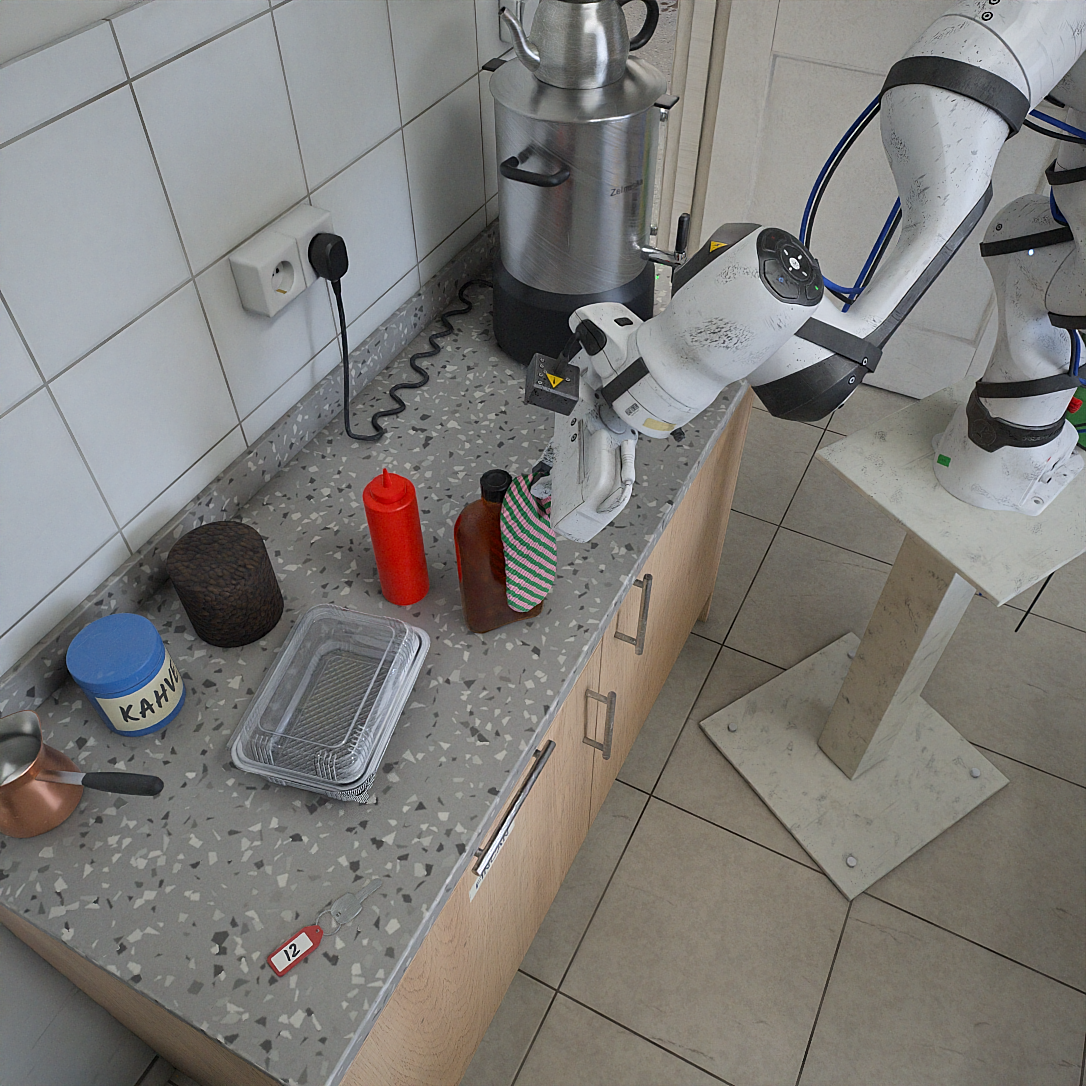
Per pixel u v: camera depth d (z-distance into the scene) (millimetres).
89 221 848
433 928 1011
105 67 809
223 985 799
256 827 894
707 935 1708
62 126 792
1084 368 1161
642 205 1209
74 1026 1272
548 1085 1546
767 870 1789
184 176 927
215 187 969
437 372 1361
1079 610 2211
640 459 1239
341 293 1228
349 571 1108
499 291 1317
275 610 1042
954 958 1682
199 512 1106
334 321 1235
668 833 1838
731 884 1771
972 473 1290
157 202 909
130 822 897
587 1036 1595
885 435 1407
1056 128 2104
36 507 904
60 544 947
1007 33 729
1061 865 1797
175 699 964
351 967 809
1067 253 1064
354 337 1289
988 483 1284
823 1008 1626
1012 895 1758
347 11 1055
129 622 932
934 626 1524
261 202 1037
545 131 1101
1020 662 2111
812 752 1942
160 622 1057
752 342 705
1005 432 1223
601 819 1858
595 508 782
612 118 1084
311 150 1081
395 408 1307
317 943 819
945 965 1674
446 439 1264
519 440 1263
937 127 749
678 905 1744
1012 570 1230
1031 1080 1552
